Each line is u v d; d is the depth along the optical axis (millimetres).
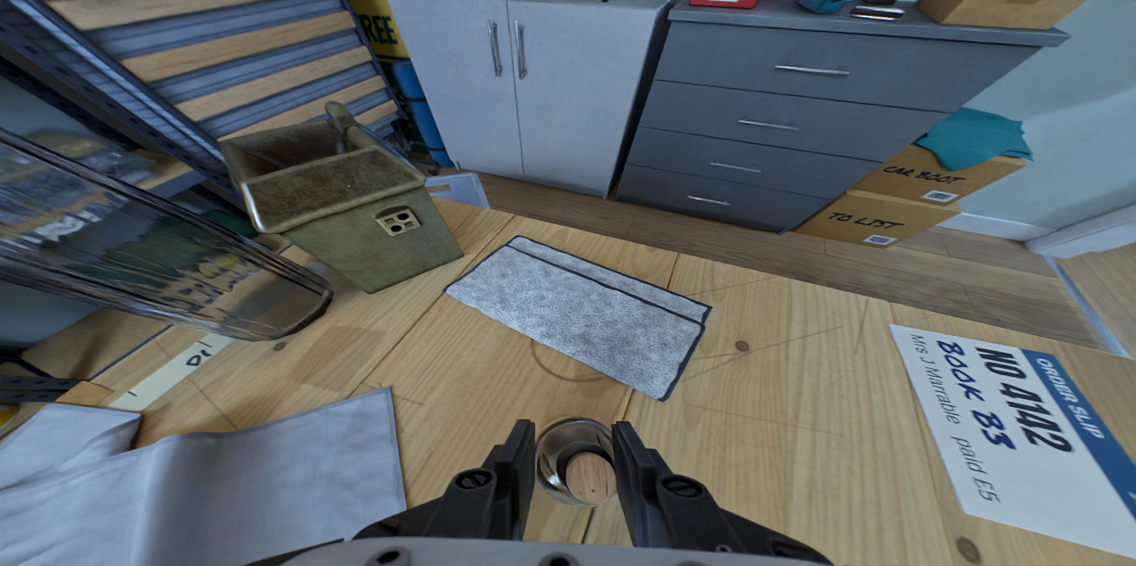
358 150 155
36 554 141
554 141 1200
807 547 55
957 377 197
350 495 158
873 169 904
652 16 748
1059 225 1156
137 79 625
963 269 1151
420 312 232
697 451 172
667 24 911
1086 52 775
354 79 1027
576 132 1127
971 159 850
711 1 733
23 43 525
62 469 165
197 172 795
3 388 676
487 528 61
